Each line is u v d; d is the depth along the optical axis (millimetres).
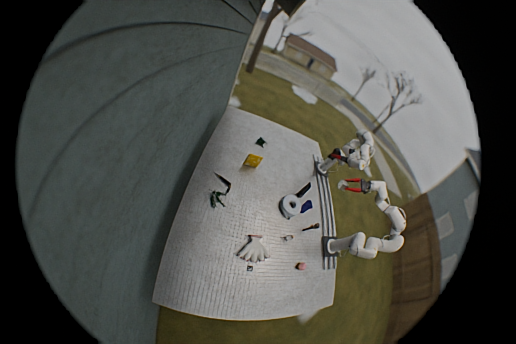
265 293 572
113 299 167
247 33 1118
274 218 894
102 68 118
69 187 112
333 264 782
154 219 642
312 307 538
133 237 415
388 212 555
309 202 1062
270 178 1085
